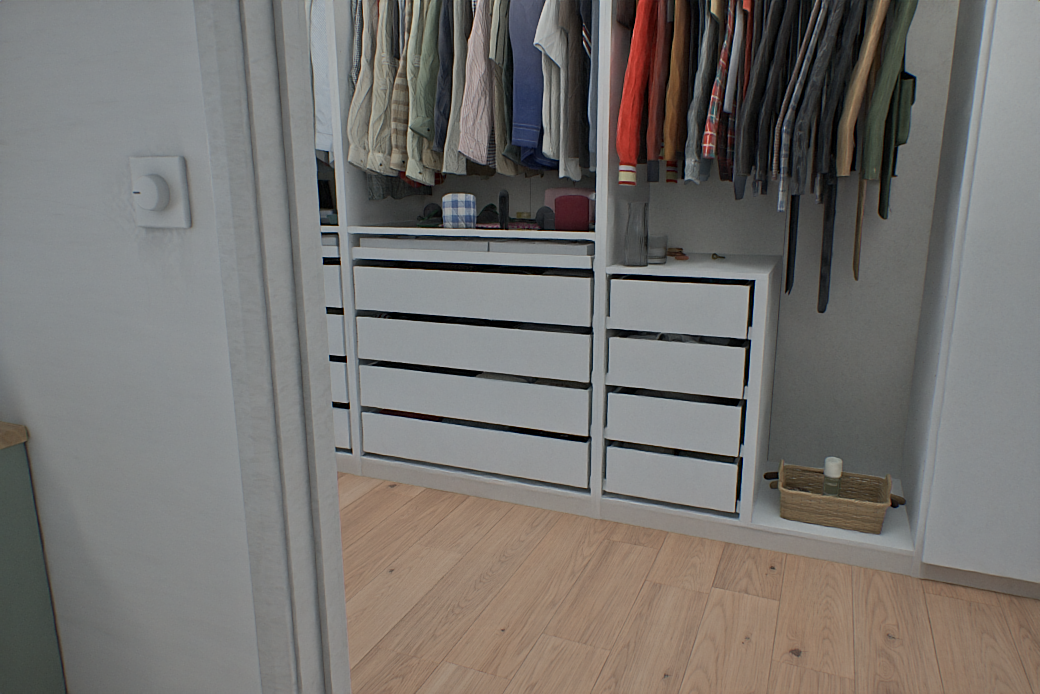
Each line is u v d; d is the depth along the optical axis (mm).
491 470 2690
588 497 2552
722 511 2424
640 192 2680
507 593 2102
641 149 2390
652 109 2175
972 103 1880
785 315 2710
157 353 926
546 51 2296
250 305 832
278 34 806
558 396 2518
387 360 2769
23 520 1073
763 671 1766
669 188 2778
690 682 1729
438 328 2650
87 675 1138
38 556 1099
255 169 804
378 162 2602
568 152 2401
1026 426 1962
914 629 1928
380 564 2264
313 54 2632
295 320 878
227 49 770
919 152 2433
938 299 2144
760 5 2164
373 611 2018
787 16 2005
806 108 1970
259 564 914
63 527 1081
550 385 2557
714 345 2282
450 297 2603
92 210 917
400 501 2704
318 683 984
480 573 2209
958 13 2302
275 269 840
